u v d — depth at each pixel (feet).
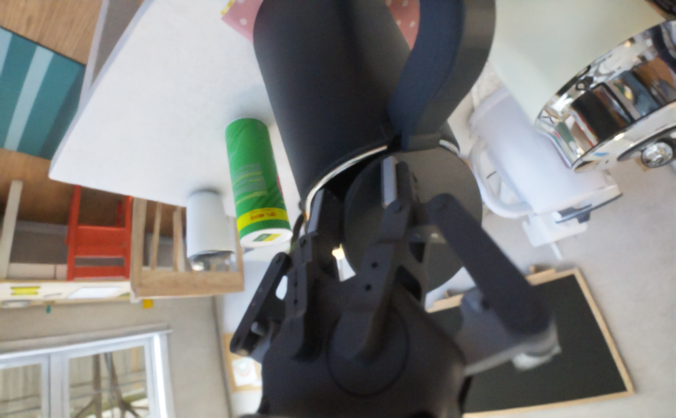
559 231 2.387
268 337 0.411
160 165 1.321
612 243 3.512
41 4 2.103
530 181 1.314
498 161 1.476
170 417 5.892
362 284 0.304
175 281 2.407
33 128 3.244
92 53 1.443
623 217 3.478
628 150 0.654
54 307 5.020
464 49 0.314
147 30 0.733
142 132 1.091
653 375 2.984
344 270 5.931
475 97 1.428
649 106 0.533
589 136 0.664
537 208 1.328
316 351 0.307
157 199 1.603
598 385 3.273
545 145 1.239
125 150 1.156
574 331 3.558
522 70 0.789
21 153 3.555
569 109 0.697
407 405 0.216
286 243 5.874
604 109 0.612
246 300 7.488
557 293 3.760
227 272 2.983
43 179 4.186
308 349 0.303
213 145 1.293
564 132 0.742
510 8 0.762
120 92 0.892
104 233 4.506
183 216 6.863
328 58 0.569
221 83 0.982
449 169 0.525
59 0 2.130
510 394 3.853
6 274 3.467
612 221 3.549
